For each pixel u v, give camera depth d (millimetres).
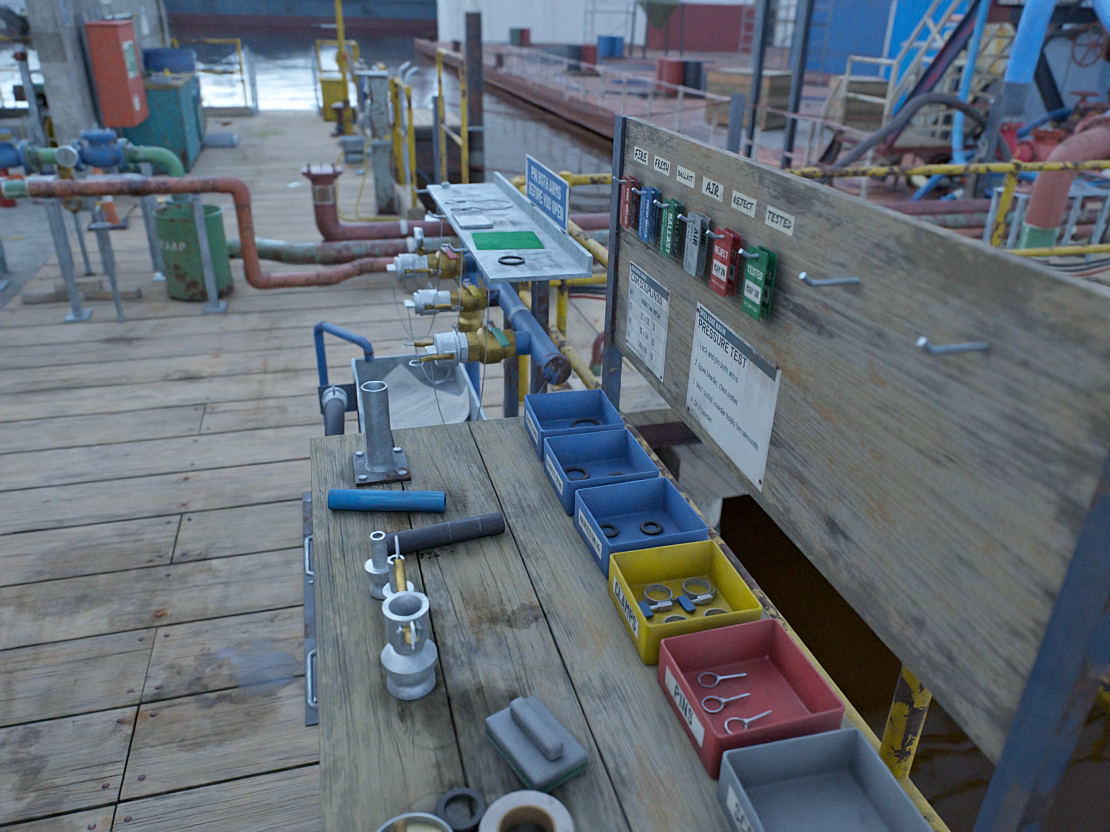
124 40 7467
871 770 937
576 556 1363
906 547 888
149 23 10784
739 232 1174
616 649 1169
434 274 2662
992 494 762
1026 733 741
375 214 7216
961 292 774
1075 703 698
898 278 857
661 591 1281
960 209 7101
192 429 3603
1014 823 766
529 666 1134
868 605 965
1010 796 767
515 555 1360
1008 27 10592
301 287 5399
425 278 5319
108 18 8177
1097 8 6752
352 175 8823
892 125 7476
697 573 1312
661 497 1476
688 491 4206
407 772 973
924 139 11911
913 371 849
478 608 1239
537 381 2380
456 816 923
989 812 796
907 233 837
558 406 1779
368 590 1271
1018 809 759
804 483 1073
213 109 12664
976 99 11668
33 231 6468
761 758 941
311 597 2612
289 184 8323
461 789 947
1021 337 712
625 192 1519
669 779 975
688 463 4129
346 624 1201
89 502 3076
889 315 877
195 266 4995
